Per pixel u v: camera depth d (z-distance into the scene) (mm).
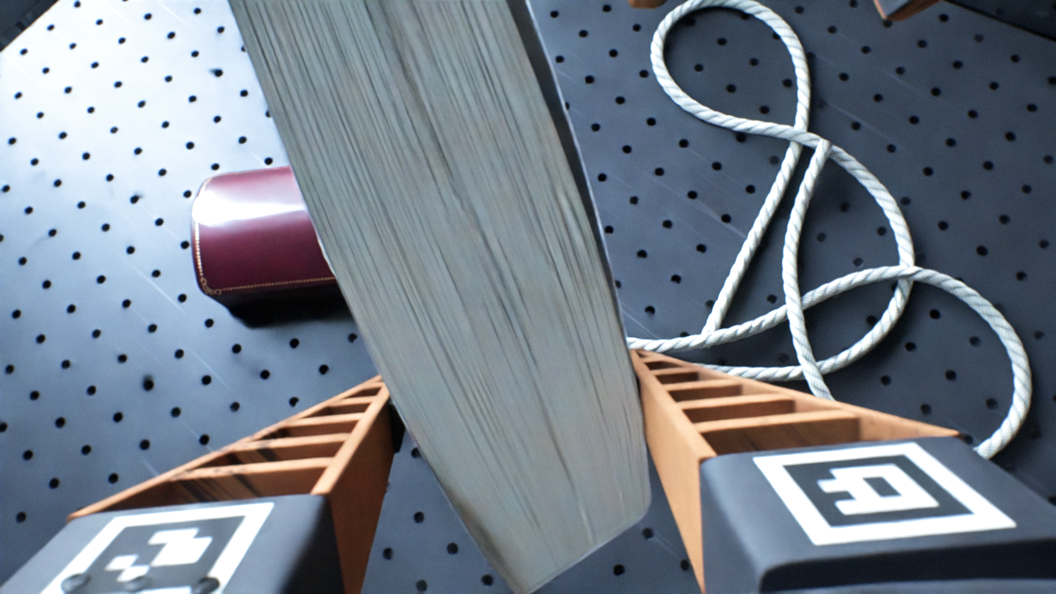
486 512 127
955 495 76
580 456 128
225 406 469
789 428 100
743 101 505
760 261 471
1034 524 70
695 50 519
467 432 126
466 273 124
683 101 500
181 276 497
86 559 80
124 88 544
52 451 468
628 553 426
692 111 499
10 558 451
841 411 102
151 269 500
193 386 474
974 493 76
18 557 450
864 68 506
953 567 69
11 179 528
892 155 486
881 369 446
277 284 459
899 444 88
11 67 557
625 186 493
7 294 502
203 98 537
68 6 569
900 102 497
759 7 517
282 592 73
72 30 563
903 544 69
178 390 474
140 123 534
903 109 495
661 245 479
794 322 442
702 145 498
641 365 138
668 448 109
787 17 522
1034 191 472
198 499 101
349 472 101
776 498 79
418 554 434
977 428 433
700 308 465
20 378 484
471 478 127
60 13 568
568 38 529
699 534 93
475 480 127
